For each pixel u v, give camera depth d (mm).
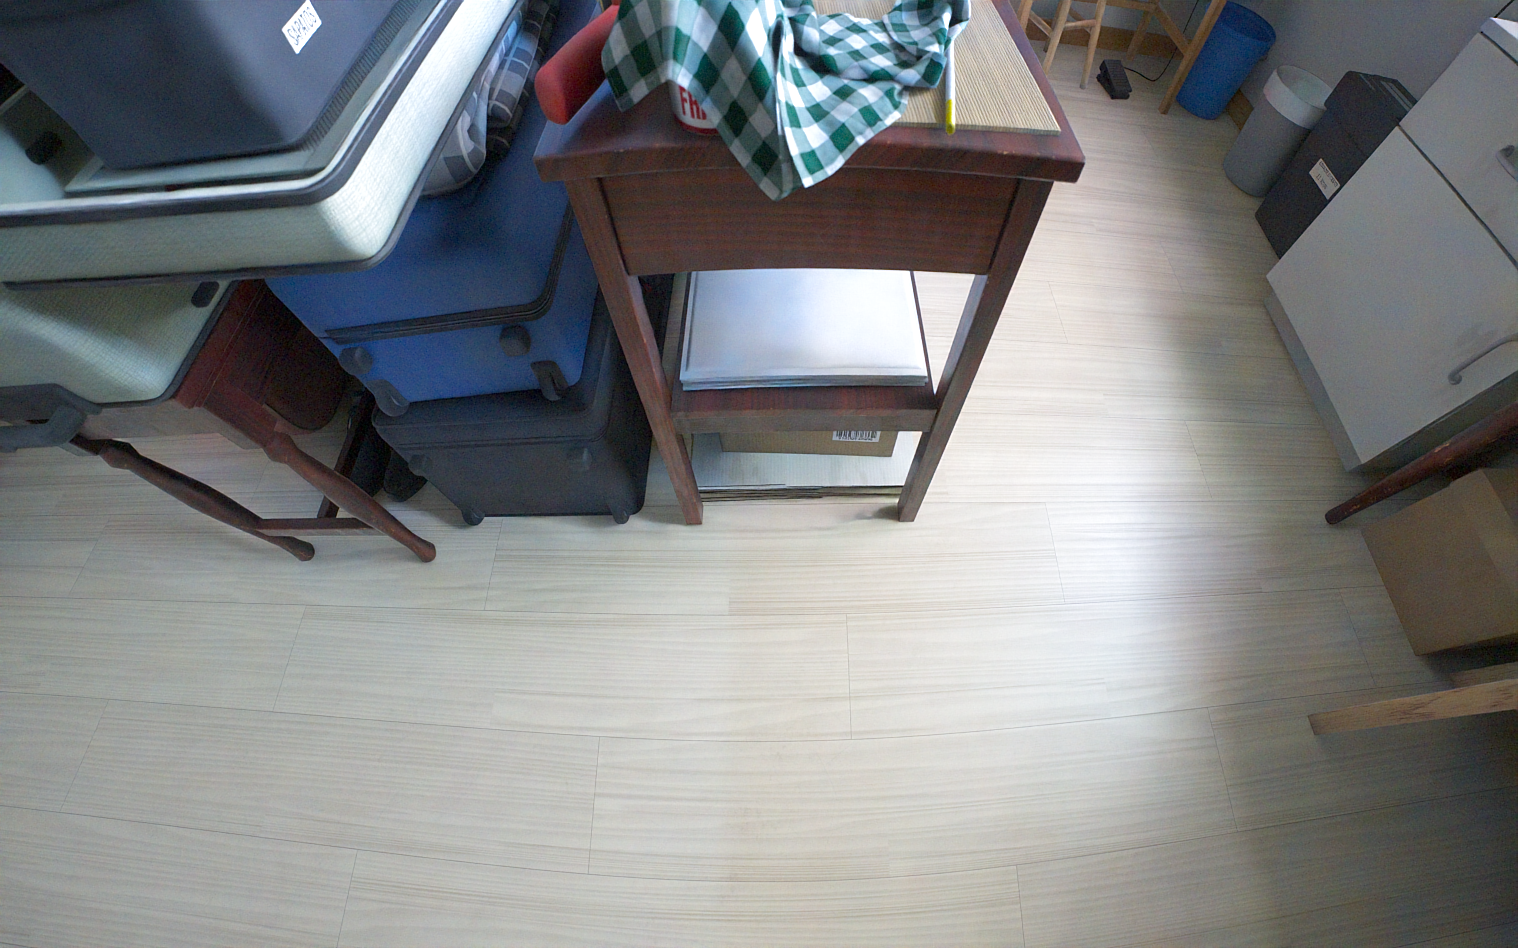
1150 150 1517
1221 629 888
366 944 688
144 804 748
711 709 846
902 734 830
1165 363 1147
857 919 723
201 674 843
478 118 510
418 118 363
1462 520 778
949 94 385
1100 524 977
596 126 388
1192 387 1120
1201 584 925
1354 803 758
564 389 720
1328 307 1029
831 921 723
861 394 705
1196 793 777
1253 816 758
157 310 440
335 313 551
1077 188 1410
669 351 1140
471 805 775
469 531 969
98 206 271
